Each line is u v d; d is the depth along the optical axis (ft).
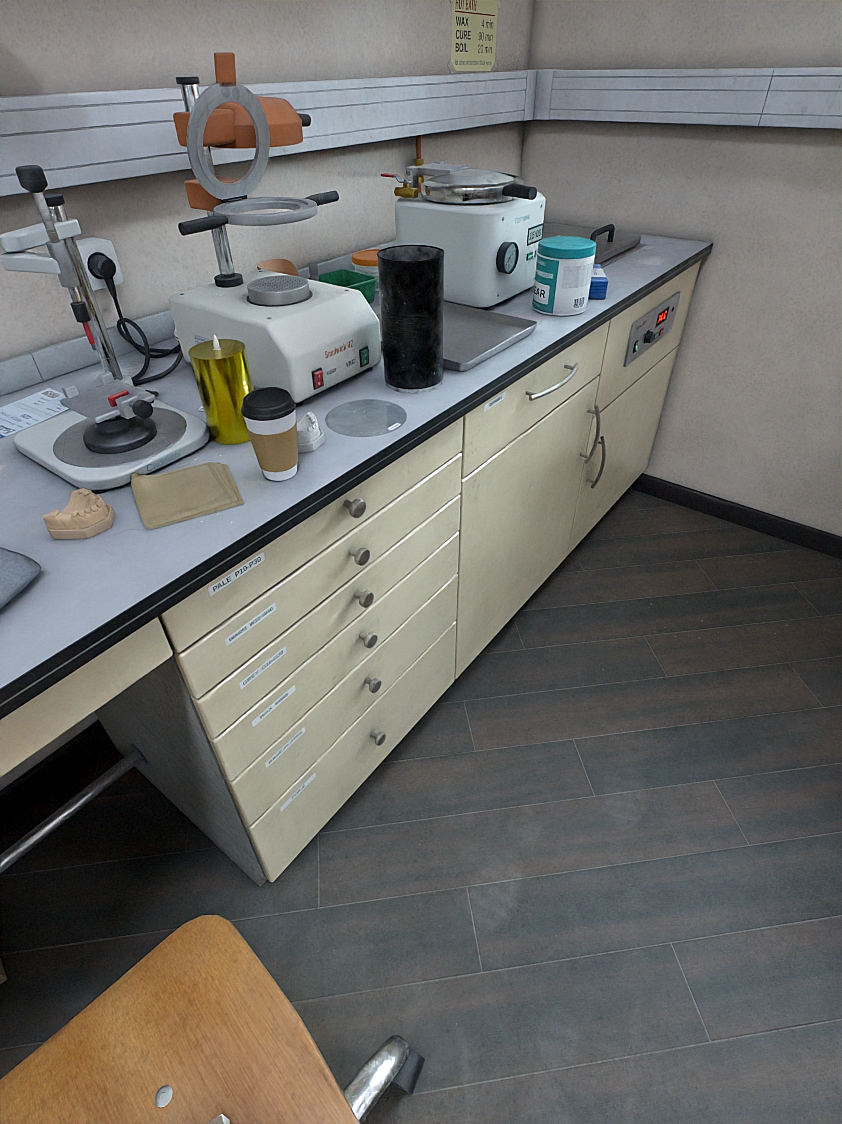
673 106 5.205
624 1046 3.313
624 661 5.418
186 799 3.977
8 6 2.772
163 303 3.887
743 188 5.359
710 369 6.312
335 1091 1.931
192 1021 2.091
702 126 5.310
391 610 3.558
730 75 4.875
